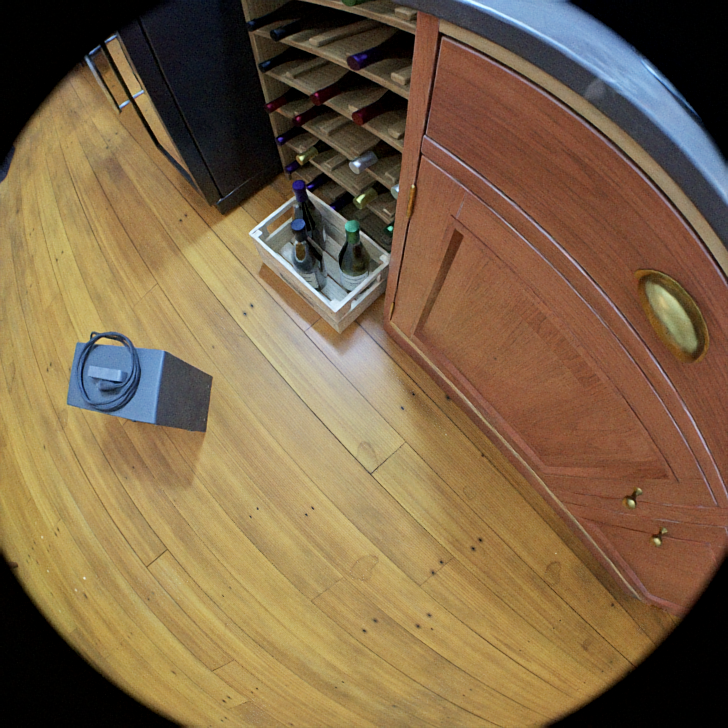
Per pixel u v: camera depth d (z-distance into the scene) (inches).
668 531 16.30
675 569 17.49
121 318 41.94
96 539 35.10
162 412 28.79
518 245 14.10
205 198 39.43
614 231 9.32
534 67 6.97
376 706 30.38
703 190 4.79
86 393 27.79
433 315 27.80
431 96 11.26
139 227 45.18
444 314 25.74
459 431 38.81
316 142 36.52
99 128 52.57
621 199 8.20
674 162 5.07
